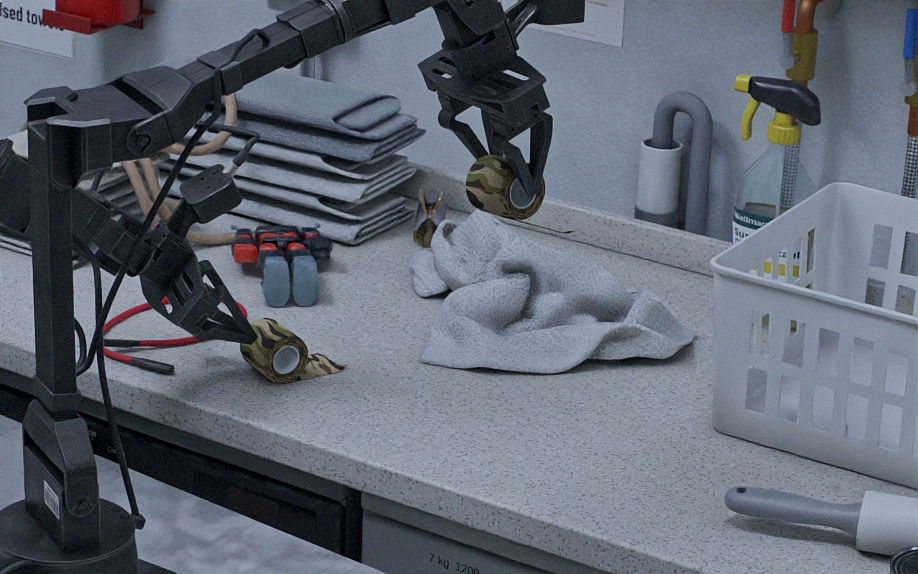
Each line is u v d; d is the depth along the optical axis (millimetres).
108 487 2251
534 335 2418
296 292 2513
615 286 2480
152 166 2606
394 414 2284
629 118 2776
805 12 2562
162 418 2313
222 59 1915
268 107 2696
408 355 2415
